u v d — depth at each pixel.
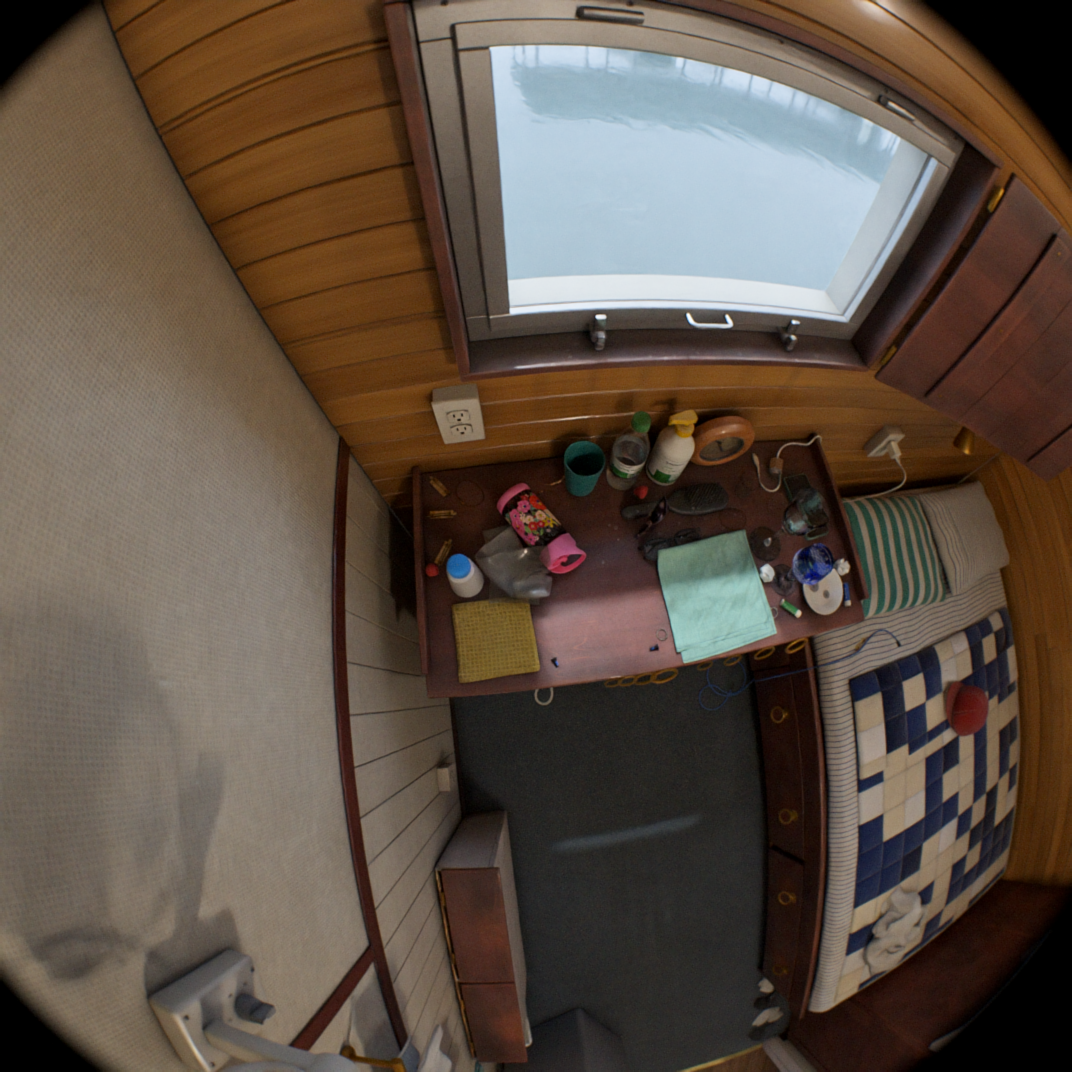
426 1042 0.450
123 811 0.179
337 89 0.225
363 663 0.734
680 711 1.476
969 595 1.001
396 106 0.256
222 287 0.370
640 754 1.433
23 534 0.149
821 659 1.048
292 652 0.493
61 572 0.180
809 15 0.112
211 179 0.270
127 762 0.201
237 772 0.328
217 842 0.264
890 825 0.775
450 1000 0.667
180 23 0.094
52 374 0.166
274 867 0.328
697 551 0.797
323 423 0.672
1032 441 0.411
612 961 1.122
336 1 0.138
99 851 0.141
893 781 0.827
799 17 0.119
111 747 0.191
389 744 0.786
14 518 0.142
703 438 0.765
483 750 1.472
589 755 1.446
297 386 0.577
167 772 0.238
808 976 0.667
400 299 0.486
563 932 1.192
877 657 0.983
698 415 0.790
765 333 0.557
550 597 0.799
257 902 0.277
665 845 1.298
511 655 0.760
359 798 0.591
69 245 0.151
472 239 0.409
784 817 1.105
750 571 0.787
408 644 1.059
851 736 0.921
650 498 0.855
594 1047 0.780
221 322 0.376
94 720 0.183
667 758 1.419
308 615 0.555
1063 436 0.331
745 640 0.744
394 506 1.039
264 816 0.346
